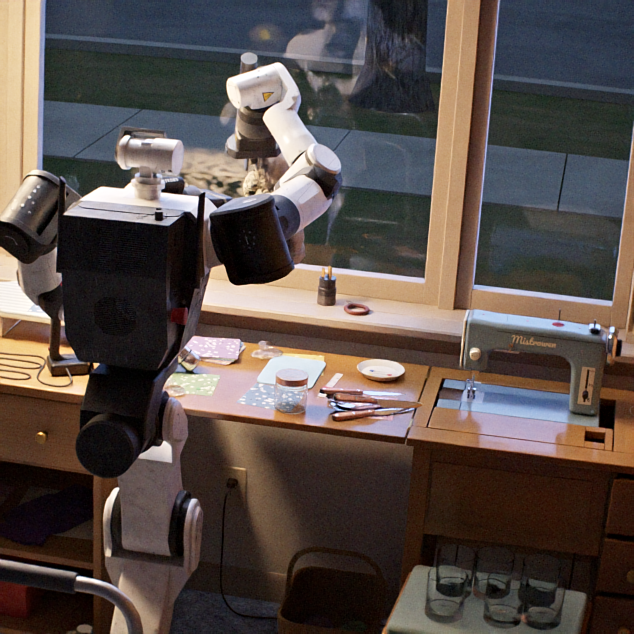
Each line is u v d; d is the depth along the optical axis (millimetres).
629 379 3808
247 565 4181
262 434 4047
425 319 3842
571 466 3330
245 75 3253
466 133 3765
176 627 4033
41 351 3666
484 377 3737
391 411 3498
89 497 3927
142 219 2791
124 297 2822
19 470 4049
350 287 3971
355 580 3986
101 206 2862
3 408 3509
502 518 3417
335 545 4110
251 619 4096
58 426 3495
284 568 4162
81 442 2876
